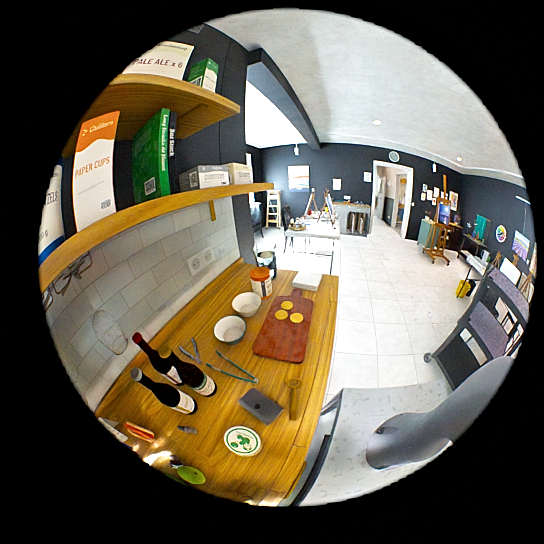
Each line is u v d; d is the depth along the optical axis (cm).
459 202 258.2
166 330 43.3
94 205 8.2
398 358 102.1
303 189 430.9
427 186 296.7
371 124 180.9
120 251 27.3
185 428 14.5
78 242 5.7
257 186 51.8
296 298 64.7
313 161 386.7
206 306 62.0
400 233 444.3
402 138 197.3
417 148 212.5
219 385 31.3
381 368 98.6
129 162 23.1
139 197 24.2
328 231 211.4
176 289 51.1
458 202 260.5
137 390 18.7
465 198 225.6
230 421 21.6
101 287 20.1
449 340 63.8
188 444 10.6
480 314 47.3
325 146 355.3
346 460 11.7
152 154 18.4
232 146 69.4
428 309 146.4
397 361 99.6
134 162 20.0
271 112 172.1
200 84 17.4
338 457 13.5
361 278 230.7
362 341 130.6
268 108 157.2
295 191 440.7
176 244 50.0
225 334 48.5
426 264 251.6
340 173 380.1
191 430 14.8
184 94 14.1
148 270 38.4
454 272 208.0
